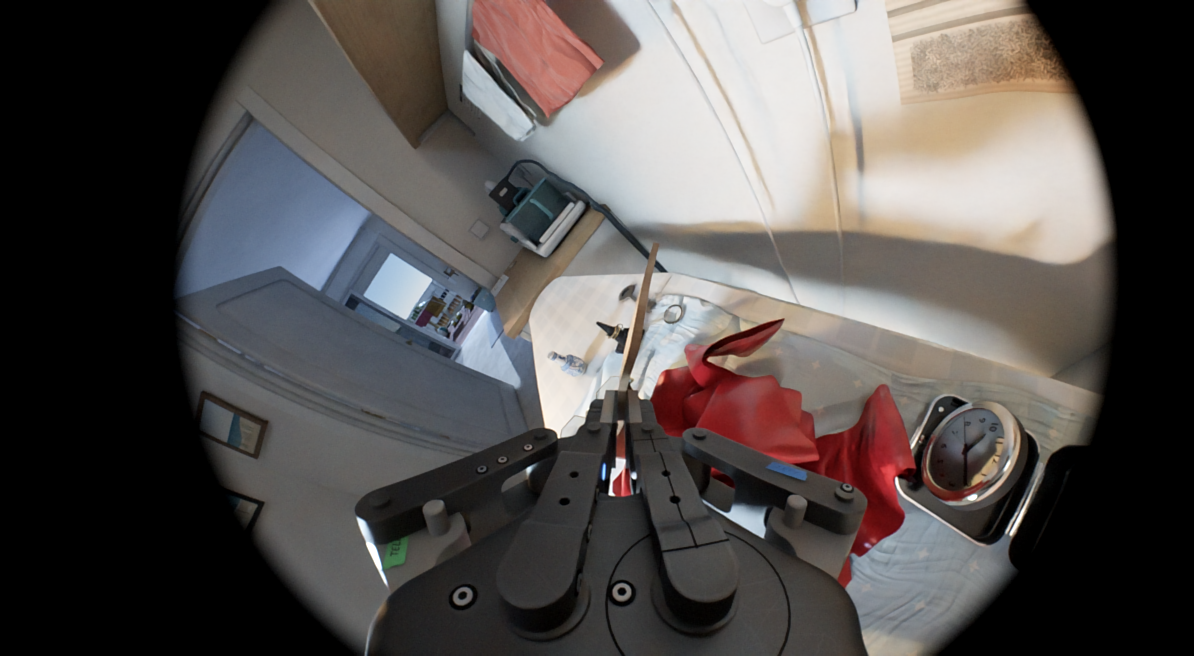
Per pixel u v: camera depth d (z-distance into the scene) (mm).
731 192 390
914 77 92
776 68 191
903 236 246
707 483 76
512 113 388
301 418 593
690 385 221
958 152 138
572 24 251
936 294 268
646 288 102
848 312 459
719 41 197
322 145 541
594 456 61
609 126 412
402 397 1092
